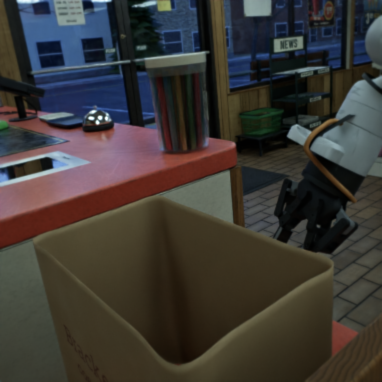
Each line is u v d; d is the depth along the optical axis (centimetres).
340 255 213.7
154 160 71.7
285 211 61.7
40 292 57.0
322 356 37.2
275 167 370.9
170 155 74.0
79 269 52.0
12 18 277.5
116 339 33.6
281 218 60.1
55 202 56.0
